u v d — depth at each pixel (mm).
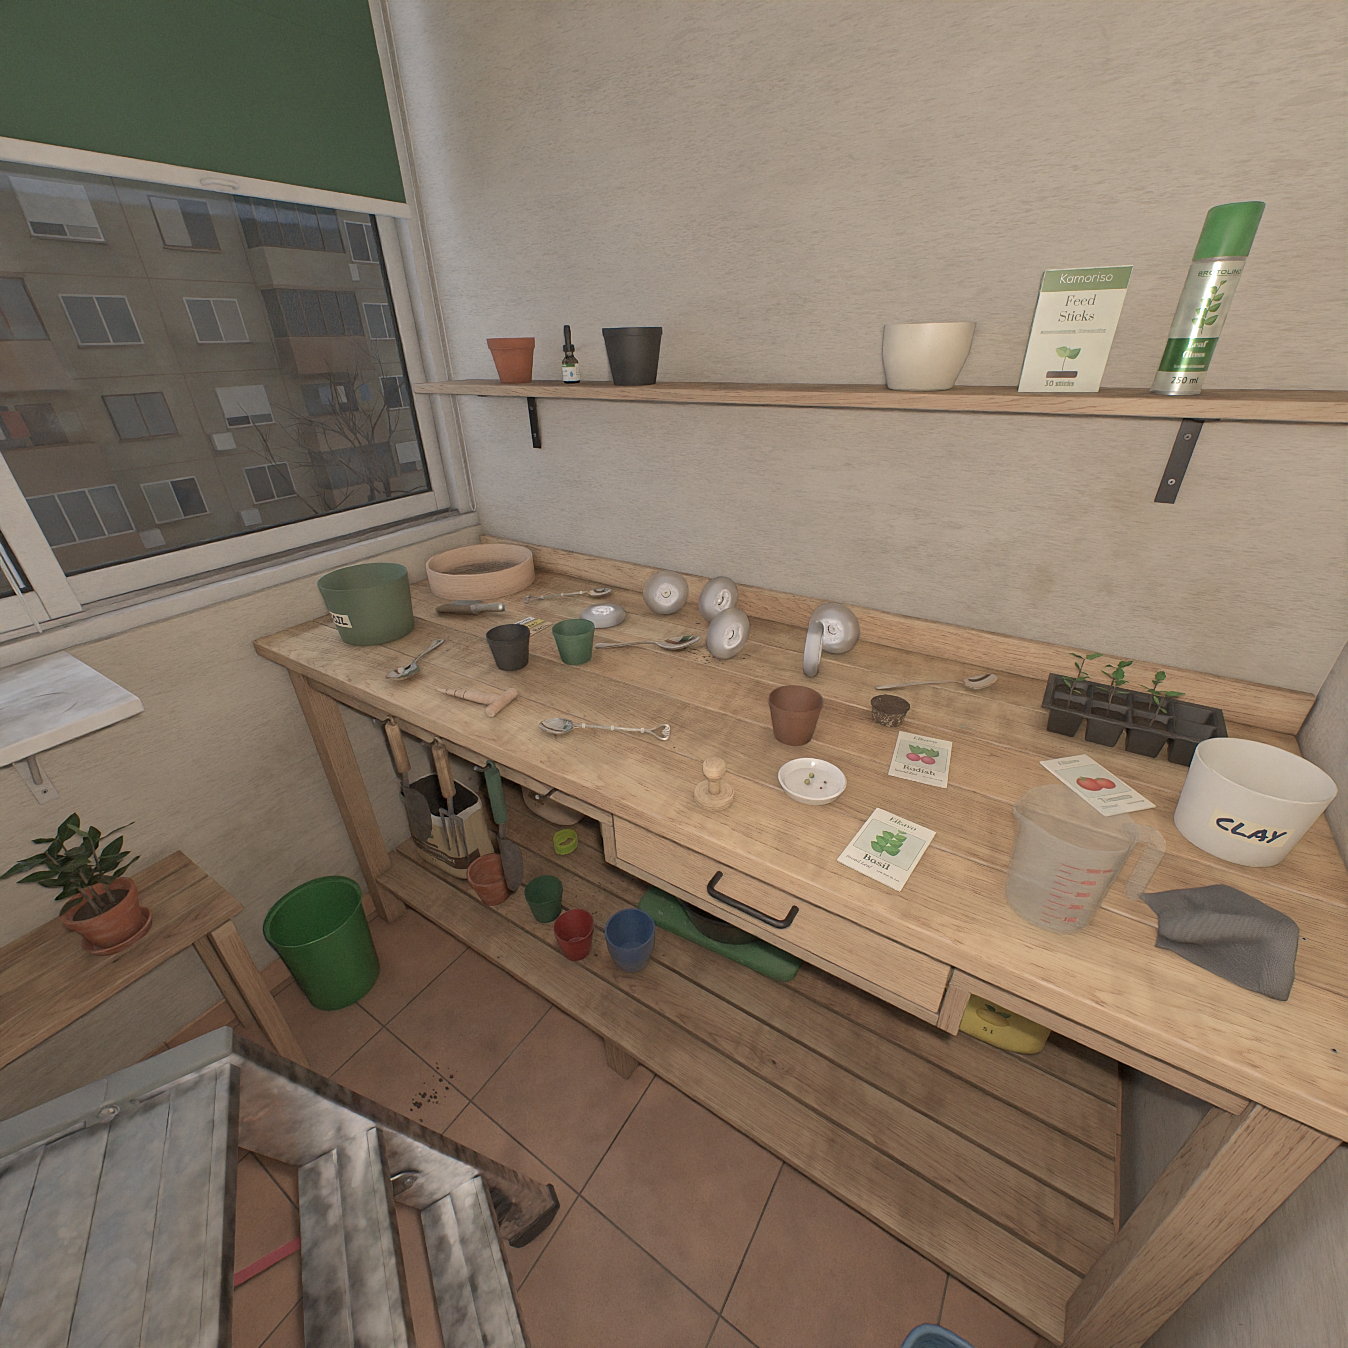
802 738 908
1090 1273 822
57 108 880
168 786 1239
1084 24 748
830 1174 1023
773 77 939
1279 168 713
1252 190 730
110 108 923
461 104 1238
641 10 997
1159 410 727
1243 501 848
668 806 806
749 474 1231
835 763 878
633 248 1168
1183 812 734
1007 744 908
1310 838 728
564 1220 1118
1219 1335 677
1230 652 926
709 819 783
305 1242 682
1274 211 728
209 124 1020
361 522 1511
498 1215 1011
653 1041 1223
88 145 913
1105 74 755
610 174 1134
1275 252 740
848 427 1091
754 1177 1168
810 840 746
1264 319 768
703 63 981
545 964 1381
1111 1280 749
